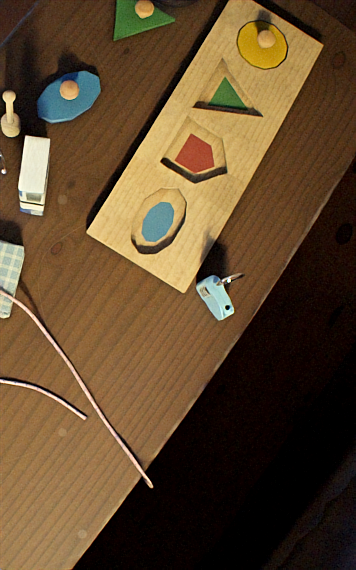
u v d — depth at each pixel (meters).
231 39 0.884
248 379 1.608
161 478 1.591
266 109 0.874
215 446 1.595
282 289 1.625
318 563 0.643
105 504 0.846
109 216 0.865
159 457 1.595
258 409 1.601
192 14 0.901
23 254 0.864
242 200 0.877
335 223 1.637
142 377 0.859
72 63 0.897
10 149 0.888
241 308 0.865
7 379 0.862
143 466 0.849
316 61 0.893
